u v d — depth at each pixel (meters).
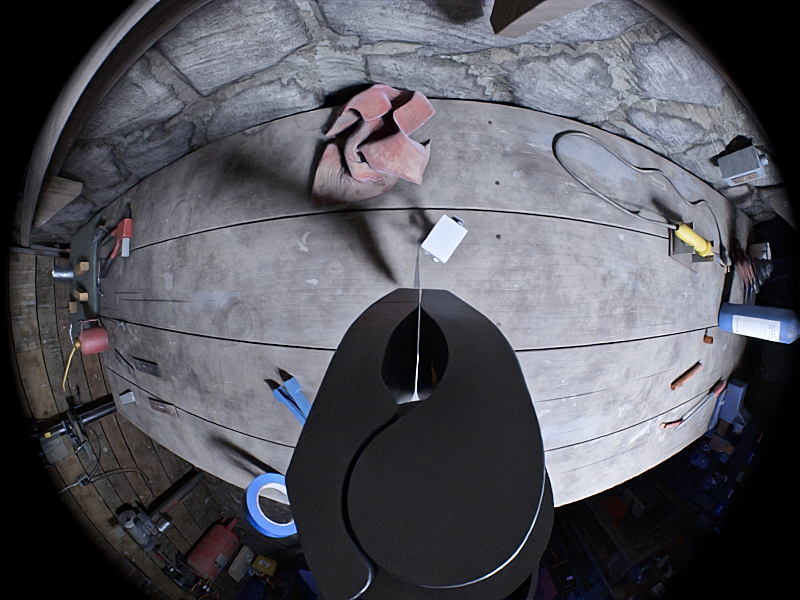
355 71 0.236
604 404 0.277
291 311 0.298
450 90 0.260
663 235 0.251
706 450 0.790
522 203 0.270
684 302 0.253
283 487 0.300
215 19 0.080
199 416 0.328
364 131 0.243
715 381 0.247
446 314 0.095
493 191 0.272
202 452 0.337
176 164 0.301
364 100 0.224
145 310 0.325
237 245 0.298
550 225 0.269
